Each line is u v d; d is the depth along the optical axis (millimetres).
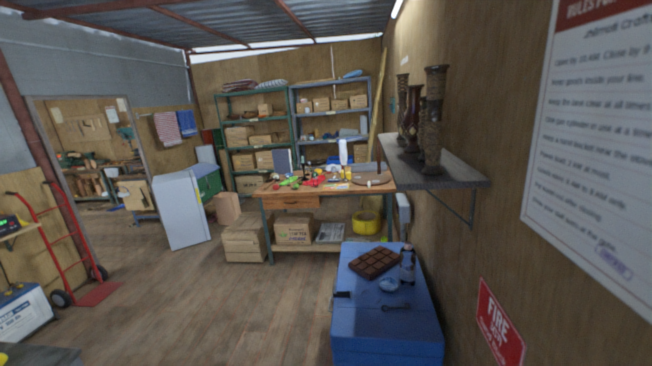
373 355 1126
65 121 5336
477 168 786
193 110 4306
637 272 327
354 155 4186
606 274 370
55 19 2516
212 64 4497
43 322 2197
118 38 3301
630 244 334
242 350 1817
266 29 3466
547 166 480
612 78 348
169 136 3730
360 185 2366
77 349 1048
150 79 3775
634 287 331
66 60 2708
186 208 3163
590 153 387
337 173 2822
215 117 4795
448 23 986
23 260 2267
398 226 2886
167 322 2132
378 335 1107
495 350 716
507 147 616
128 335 2045
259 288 2410
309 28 3468
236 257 2804
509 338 640
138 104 3551
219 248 3174
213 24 3083
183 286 2551
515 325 614
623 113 336
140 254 3230
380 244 1762
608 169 360
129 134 3718
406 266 1313
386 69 3482
